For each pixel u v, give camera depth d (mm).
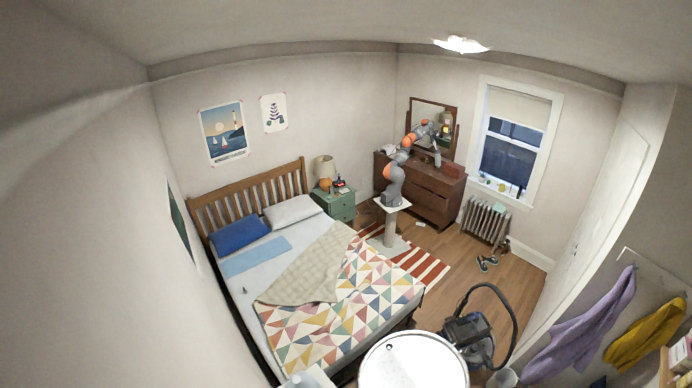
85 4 157
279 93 2482
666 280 545
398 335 1338
